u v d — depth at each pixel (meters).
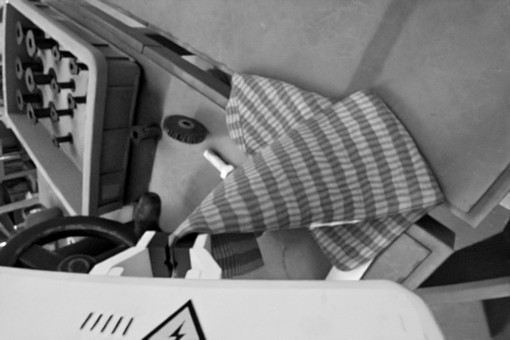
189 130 0.276
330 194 0.172
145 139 0.330
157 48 0.331
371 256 0.215
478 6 0.146
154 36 0.636
